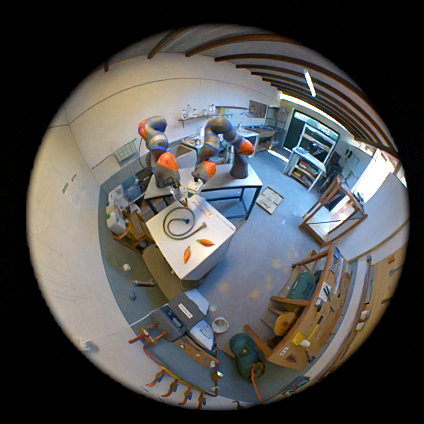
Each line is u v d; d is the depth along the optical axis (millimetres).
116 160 1125
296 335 330
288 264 1452
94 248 509
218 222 885
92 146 629
